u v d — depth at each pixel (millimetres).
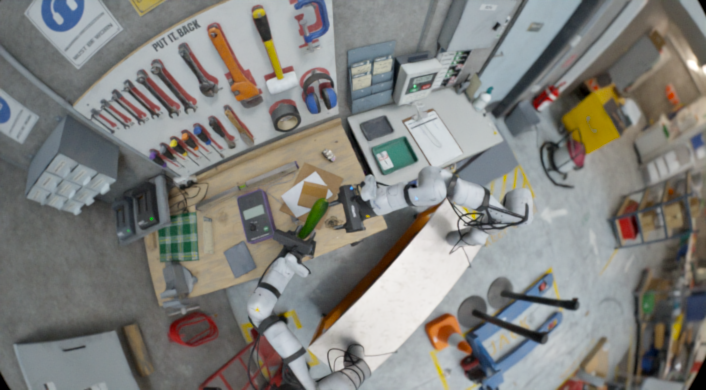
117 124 507
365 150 1160
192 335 1086
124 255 838
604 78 1957
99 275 613
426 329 1667
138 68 408
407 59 878
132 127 561
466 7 607
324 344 1072
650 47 966
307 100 813
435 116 1221
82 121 414
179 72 506
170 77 502
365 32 710
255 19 451
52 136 323
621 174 2148
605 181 2105
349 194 624
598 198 2030
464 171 2105
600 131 1576
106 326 520
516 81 1746
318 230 1066
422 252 1219
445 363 1594
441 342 1566
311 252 733
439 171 568
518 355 1489
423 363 1605
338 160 1165
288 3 475
